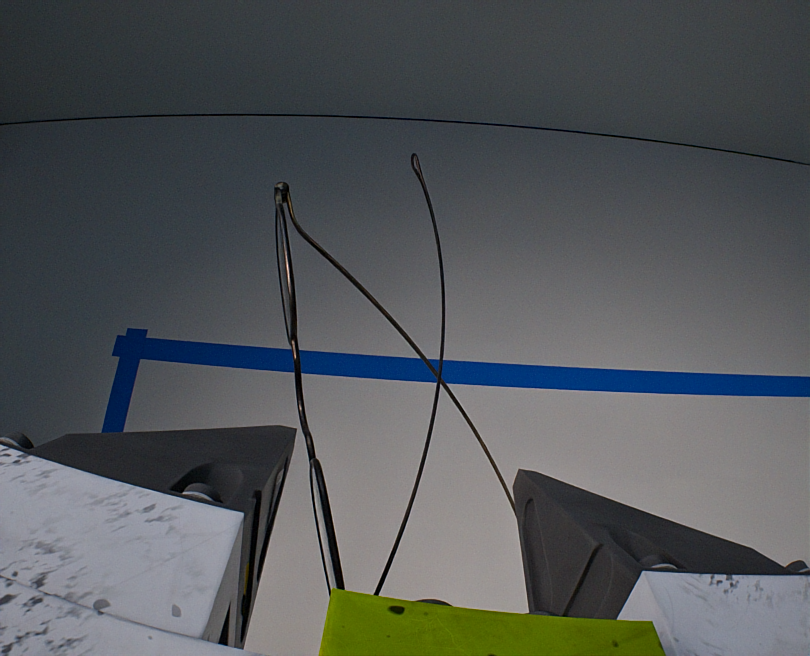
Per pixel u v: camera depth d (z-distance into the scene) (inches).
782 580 2.91
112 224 20.90
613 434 17.59
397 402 17.98
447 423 17.70
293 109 23.29
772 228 21.51
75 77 21.64
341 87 22.27
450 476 16.95
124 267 20.02
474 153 22.69
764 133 22.27
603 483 16.87
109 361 18.32
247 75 21.83
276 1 19.02
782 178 22.83
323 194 21.61
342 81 22.02
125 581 2.13
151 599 2.09
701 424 17.73
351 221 21.06
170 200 21.43
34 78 21.53
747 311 19.70
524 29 19.58
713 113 21.80
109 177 21.99
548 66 20.85
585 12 18.74
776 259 20.81
